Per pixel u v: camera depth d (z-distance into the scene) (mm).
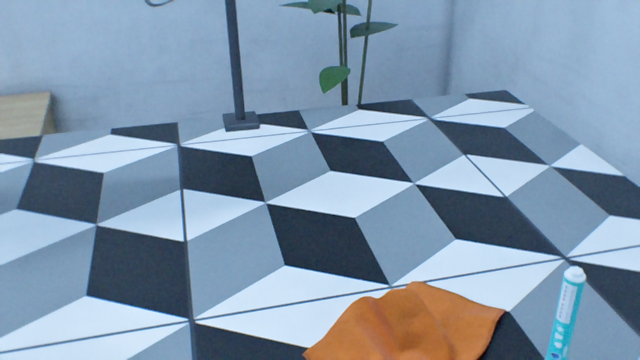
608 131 1333
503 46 1676
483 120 1126
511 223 826
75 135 1068
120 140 1051
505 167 966
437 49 1964
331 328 631
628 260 754
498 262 751
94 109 1727
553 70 1484
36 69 1632
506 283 715
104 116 1744
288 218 837
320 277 725
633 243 786
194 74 1766
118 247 777
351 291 703
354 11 1587
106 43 1655
